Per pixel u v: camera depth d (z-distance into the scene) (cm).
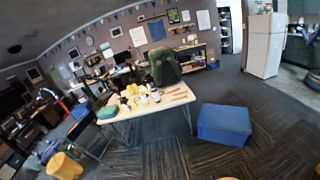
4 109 122.2
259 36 143.3
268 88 142.5
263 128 92.2
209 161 89.0
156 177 89.4
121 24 243.3
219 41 286.7
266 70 151.8
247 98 144.8
